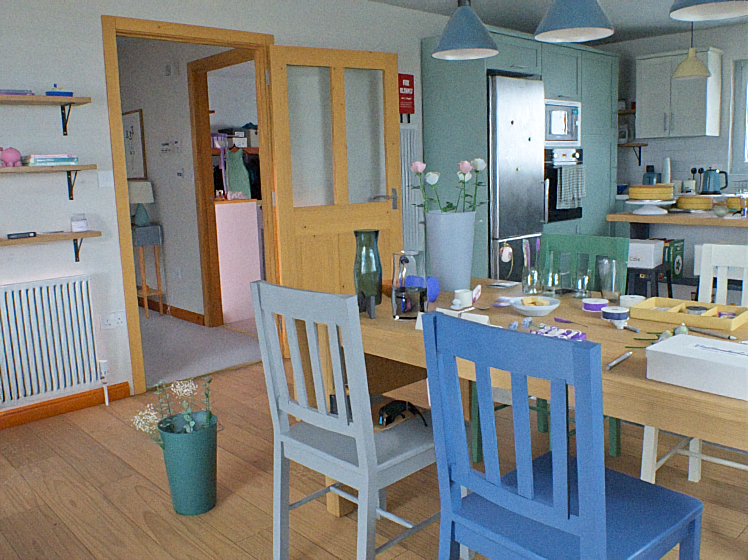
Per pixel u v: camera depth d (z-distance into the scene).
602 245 2.708
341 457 1.795
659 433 2.973
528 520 1.439
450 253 2.488
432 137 5.078
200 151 5.126
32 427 3.283
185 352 4.617
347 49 4.570
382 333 1.980
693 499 1.493
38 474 2.751
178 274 5.626
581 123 5.586
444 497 1.496
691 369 1.366
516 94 4.816
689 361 1.363
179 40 3.773
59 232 3.291
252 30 4.045
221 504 2.472
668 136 5.964
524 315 2.096
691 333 1.807
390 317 2.132
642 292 4.224
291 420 3.299
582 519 1.199
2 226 3.195
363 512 1.730
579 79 5.502
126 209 3.601
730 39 5.770
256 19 4.056
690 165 6.175
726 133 5.913
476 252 4.919
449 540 1.498
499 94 4.679
